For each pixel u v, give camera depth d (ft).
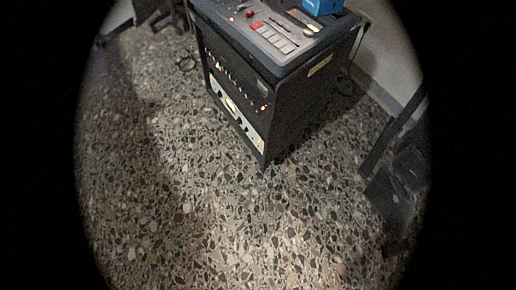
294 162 2.781
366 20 2.934
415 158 2.204
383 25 2.782
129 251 2.108
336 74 2.258
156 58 3.957
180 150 2.832
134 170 2.645
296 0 1.735
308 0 1.540
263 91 1.459
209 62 2.566
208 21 1.869
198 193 2.518
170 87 3.494
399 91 3.084
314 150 2.890
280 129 1.971
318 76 1.732
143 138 2.922
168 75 3.666
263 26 1.424
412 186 2.407
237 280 2.039
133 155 2.766
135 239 2.186
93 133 2.955
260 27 1.415
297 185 2.608
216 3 1.652
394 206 2.262
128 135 2.945
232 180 2.620
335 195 2.546
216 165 2.726
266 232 2.302
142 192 2.490
